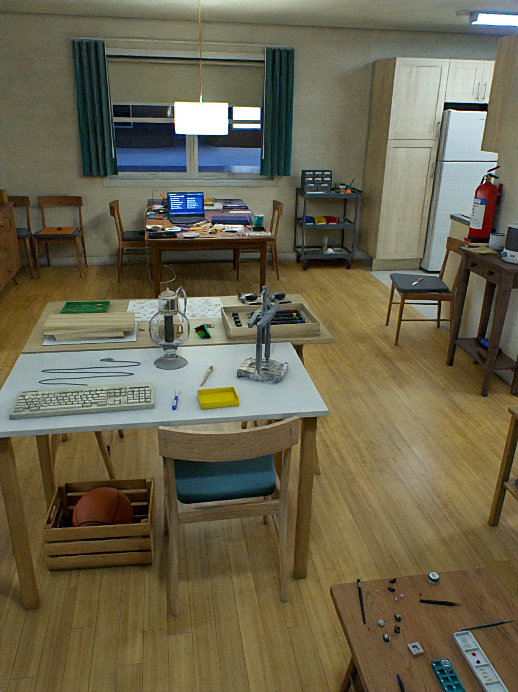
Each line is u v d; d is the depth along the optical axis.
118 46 5.632
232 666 1.867
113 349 2.349
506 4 4.421
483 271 3.602
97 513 2.218
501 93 3.883
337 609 1.582
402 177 6.016
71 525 2.454
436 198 6.080
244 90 6.063
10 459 1.812
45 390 1.950
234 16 5.334
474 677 1.390
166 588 2.161
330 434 3.203
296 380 2.105
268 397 1.977
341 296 5.544
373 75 6.130
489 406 3.546
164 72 5.874
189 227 4.692
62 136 5.862
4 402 1.905
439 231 6.164
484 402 3.593
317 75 6.038
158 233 4.410
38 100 5.699
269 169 6.182
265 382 2.084
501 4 4.426
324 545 2.391
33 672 1.832
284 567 2.069
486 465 2.955
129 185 6.148
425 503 2.660
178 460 2.146
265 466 2.123
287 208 6.537
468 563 2.314
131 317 2.491
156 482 2.764
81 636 1.960
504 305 3.415
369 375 3.920
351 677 1.688
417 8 4.687
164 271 6.234
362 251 6.890
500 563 2.317
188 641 1.950
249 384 2.066
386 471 2.888
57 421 1.799
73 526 2.270
